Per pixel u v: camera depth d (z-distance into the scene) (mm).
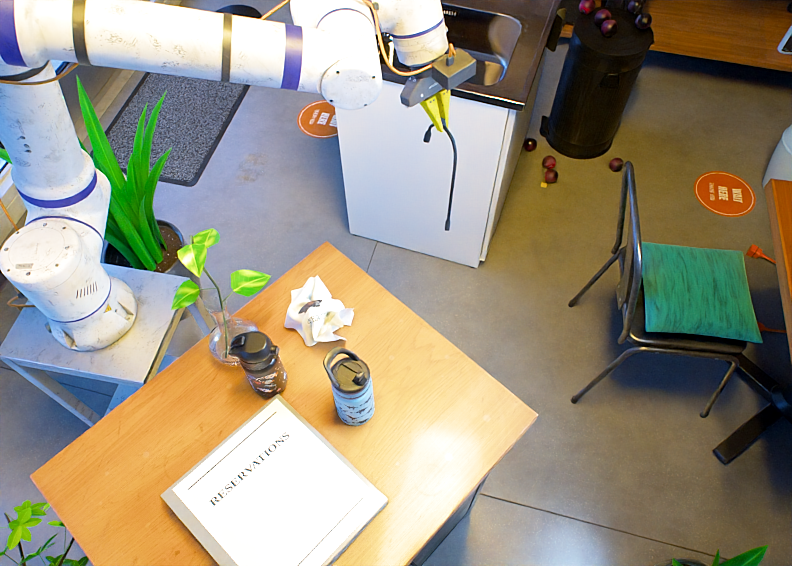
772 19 2906
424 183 2138
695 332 1753
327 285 1356
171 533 1087
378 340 1284
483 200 2110
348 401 1078
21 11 813
